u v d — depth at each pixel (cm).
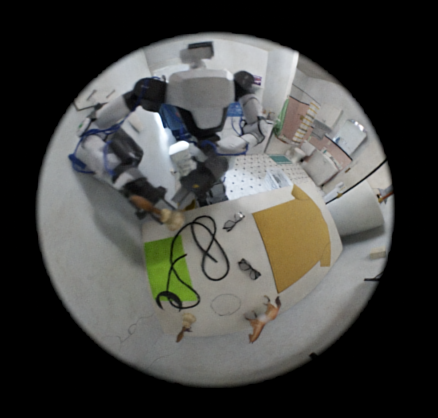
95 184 16.8
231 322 21.3
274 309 16.0
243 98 18.8
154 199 19.3
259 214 44.0
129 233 35.0
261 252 36.2
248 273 32.6
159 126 88.3
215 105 19.2
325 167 101.2
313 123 83.4
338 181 85.5
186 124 25.9
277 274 30.0
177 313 23.8
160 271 33.9
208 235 41.7
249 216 44.5
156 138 81.3
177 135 137.3
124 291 17.0
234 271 33.7
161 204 81.8
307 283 23.7
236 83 12.8
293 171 169.2
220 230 42.4
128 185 12.0
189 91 12.1
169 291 29.2
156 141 81.7
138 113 36.8
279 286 26.9
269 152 198.5
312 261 28.4
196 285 31.5
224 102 18.5
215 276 33.2
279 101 68.4
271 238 38.1
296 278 26.7
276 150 192.1
